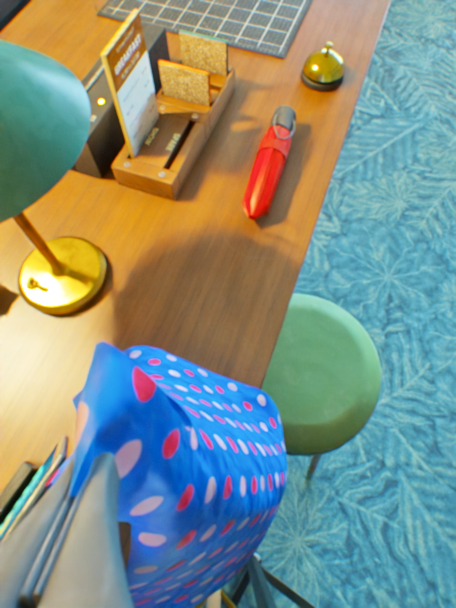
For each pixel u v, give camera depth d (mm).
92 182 713
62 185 710
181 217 680
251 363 571
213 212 684
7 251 652
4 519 477
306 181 713
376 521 1275
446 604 1183
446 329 1553
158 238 662
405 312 1584
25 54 370
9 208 328
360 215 1785
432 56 2253
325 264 1678
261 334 589
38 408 544
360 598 1189
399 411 1421
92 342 585
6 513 476
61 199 697
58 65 400
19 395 552
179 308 608
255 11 924
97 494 86
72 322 598
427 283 1639
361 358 820
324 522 1274
